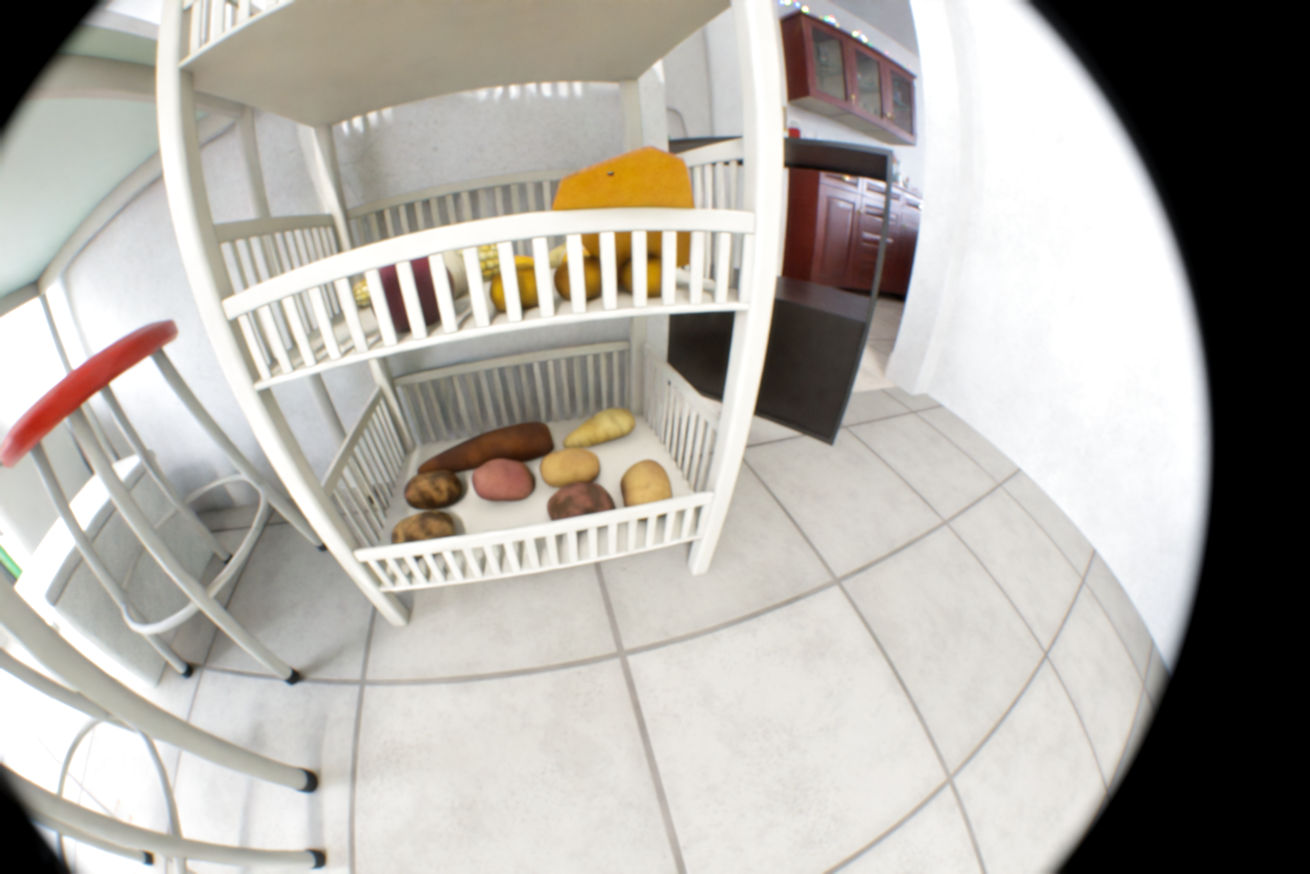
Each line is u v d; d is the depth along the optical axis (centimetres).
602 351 56.7
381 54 17.4
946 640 28.2
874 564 41.3
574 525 35.6
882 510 49.0
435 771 27.7
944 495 48.2
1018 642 21.7
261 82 13.4
